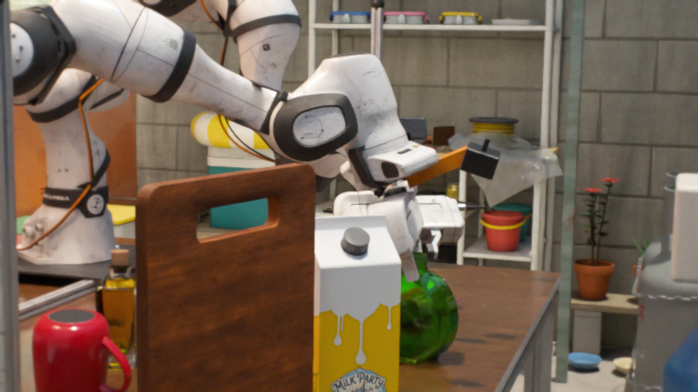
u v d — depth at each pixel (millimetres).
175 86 1365
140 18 1341
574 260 4116
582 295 3972
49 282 1927
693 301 2847
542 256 3844
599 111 4018
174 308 850
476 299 1851
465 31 4130
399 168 1375
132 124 4593
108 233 2019
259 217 4146
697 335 1586
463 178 3762
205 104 1471
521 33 4065
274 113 1407
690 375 1558
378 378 1085
